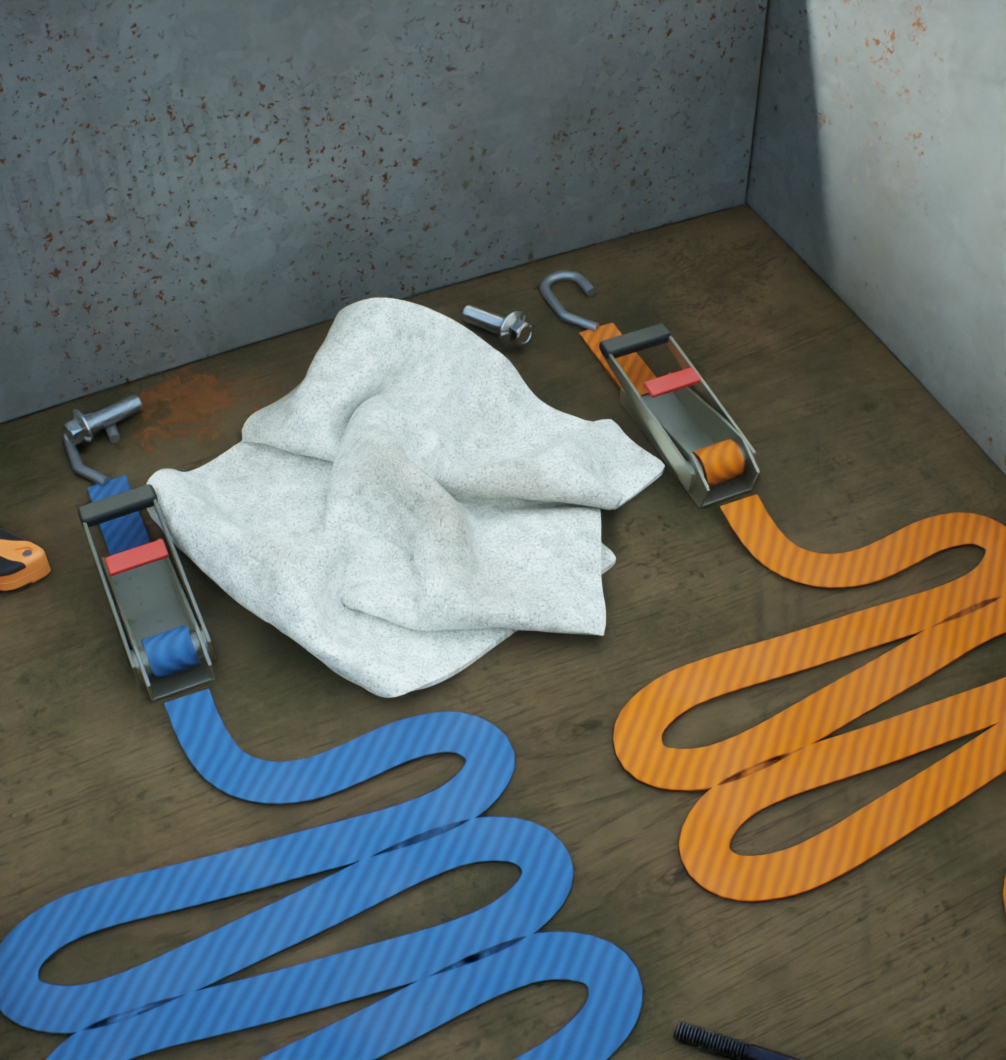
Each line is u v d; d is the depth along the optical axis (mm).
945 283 852
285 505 830
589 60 896
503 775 715
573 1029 622
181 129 807
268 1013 627
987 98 753
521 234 976
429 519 776
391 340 876
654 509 841
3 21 709
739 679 754
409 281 963
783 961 647
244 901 671
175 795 711
